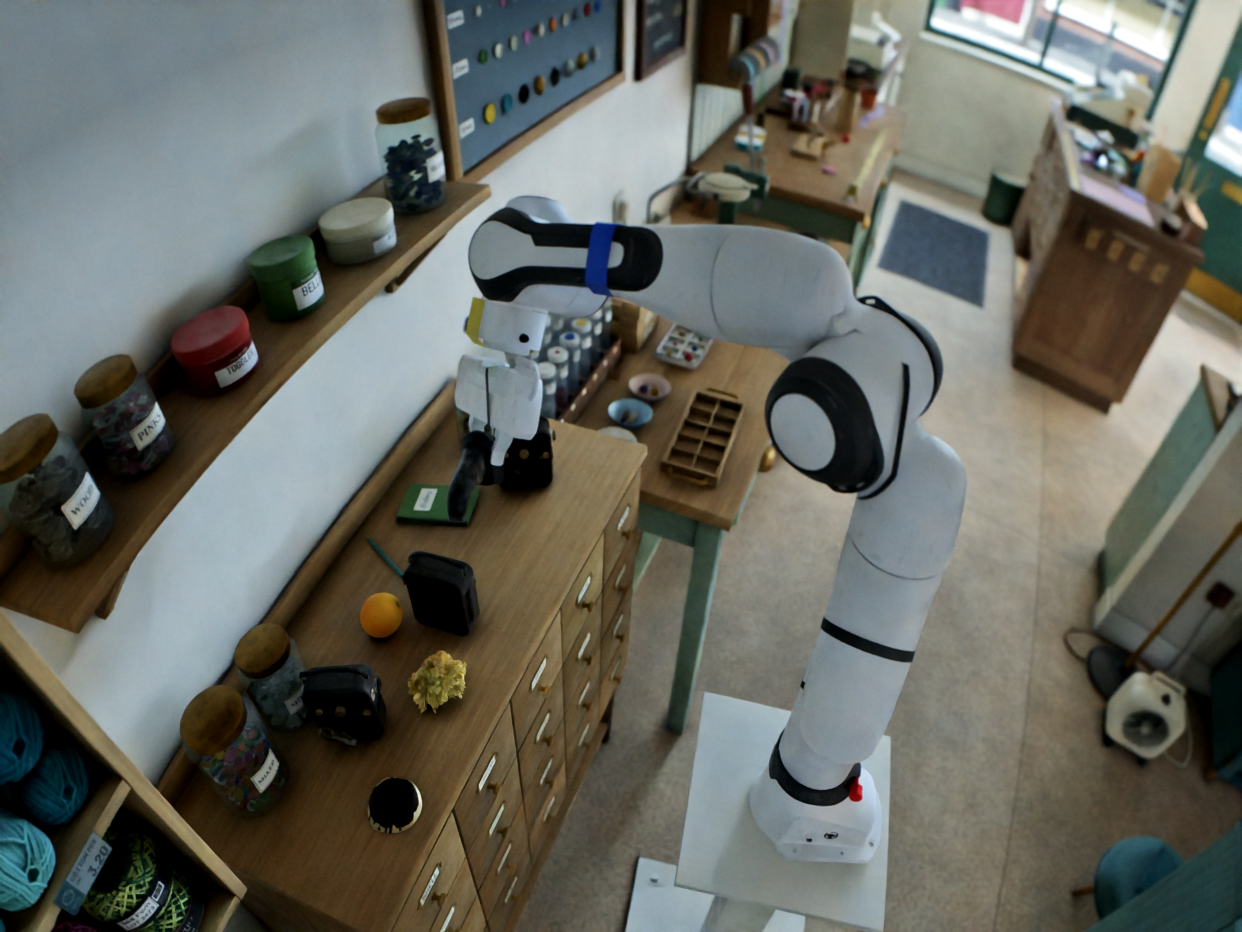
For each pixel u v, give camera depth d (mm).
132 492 667
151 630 903
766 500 2463
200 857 848
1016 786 2059
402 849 1015
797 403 536
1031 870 1970
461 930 1324
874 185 1824
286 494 1040
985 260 3196
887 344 527
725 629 2271
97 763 677
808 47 2184
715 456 1445
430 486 1235
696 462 1439
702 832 1149
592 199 1454
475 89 901
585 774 1995
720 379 1550
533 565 1169
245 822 1042
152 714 969
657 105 1490
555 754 1494
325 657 1129
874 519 620
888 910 1952
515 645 1116
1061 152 2158
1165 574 1905
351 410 1087
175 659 970
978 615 2275
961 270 3128
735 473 1433
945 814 2037
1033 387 2748
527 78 992
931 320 2920
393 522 1221
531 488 1232
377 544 1205
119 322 633
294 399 956
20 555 649
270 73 598
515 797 1339
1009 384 2747
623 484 1228
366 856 1014
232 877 927
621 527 1322
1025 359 2726
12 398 564
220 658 1062
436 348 1216
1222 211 2694
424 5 708
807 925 1950
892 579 654
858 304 539
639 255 560
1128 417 2706
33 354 560
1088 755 2087
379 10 658
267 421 928
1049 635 2245
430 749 1063
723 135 1966
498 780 1211
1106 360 2474
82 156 479
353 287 777
